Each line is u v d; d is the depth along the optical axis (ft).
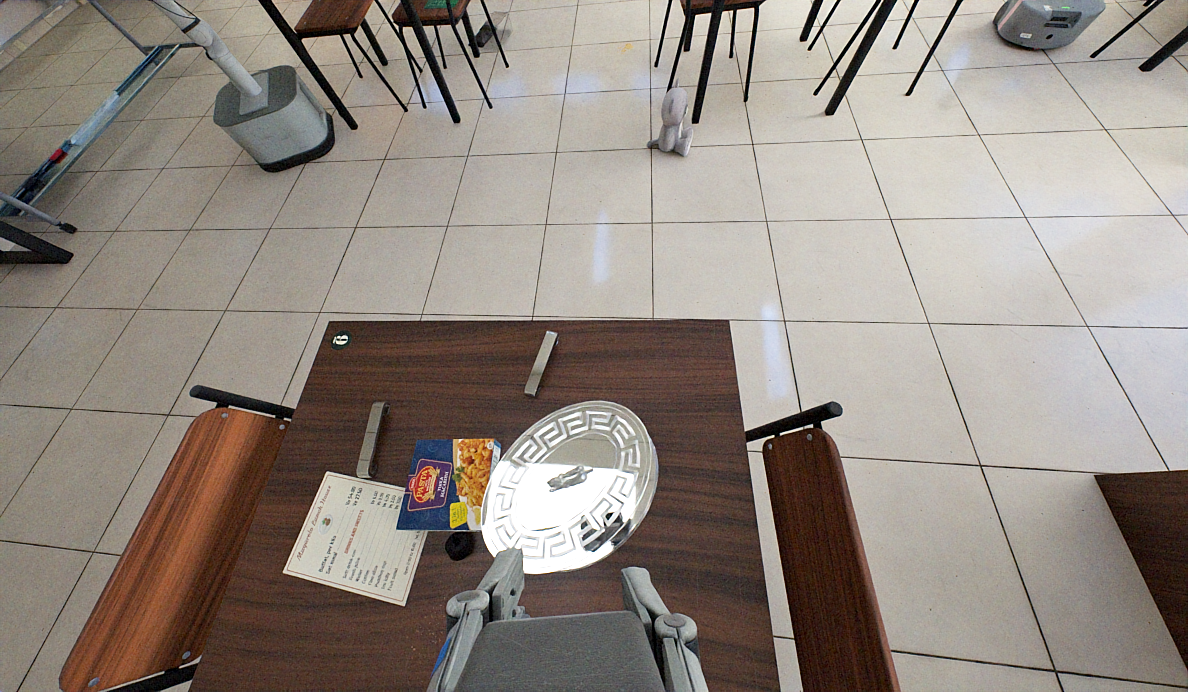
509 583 0.475
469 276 5.526
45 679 3.865
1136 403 3.866
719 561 1.625
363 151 7.090
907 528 3.619
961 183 5.285
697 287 5.025
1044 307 4.399
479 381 2.116
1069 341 4.203
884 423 4.045
